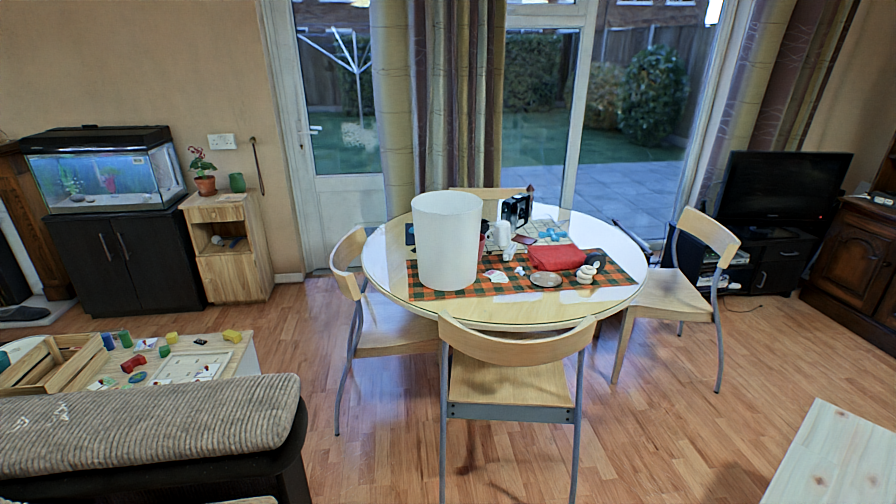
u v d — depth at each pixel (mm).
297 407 1266
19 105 2416
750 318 2677
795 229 2810
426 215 1399
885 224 2361
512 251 1740
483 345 1282
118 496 1174
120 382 1481
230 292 2734
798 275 2798
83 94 2434
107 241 2452
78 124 2495
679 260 2860
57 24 2280
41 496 1081
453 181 2803
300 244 3087
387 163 2736
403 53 2479
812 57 2667
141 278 2574
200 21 2358
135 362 1547
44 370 1502
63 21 2278
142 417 1138
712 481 1682
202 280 2674
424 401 2062
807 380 2184
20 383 1408
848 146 2976
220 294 2731
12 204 2519
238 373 1588
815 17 2541
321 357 2353
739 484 1670
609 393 2106
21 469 1049
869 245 2433
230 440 1103
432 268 1489
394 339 1765
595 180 5385
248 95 2546
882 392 2108
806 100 2775
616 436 1875
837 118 3038
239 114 2584
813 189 2573
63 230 2394
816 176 2539
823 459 1256
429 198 1592
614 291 1538
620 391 2118
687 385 2154
